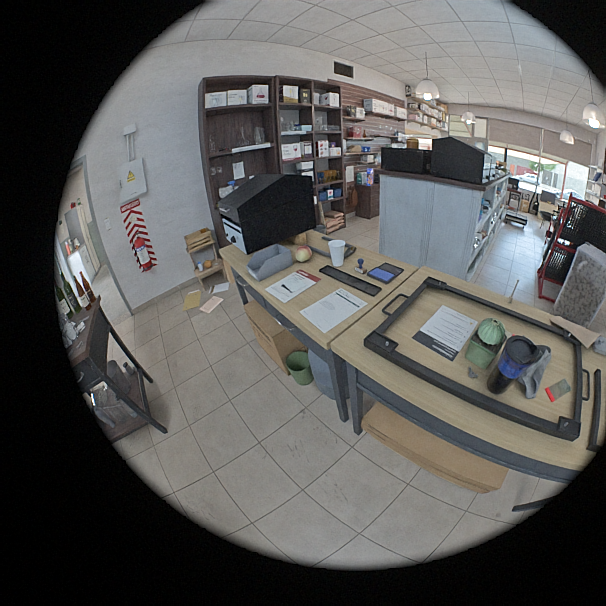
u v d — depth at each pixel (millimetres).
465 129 7214
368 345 607
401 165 1971
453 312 731
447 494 658
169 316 1863
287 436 1025
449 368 534
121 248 1526
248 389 1292
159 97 1246
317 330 707
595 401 279
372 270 1013
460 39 1700
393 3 1134
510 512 408
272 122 2323
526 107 3856
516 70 2055
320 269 1035
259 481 729
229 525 402
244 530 405
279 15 1229
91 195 1007
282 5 1038
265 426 1064
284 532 461
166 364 1325
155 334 1597
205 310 1993
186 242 2067
